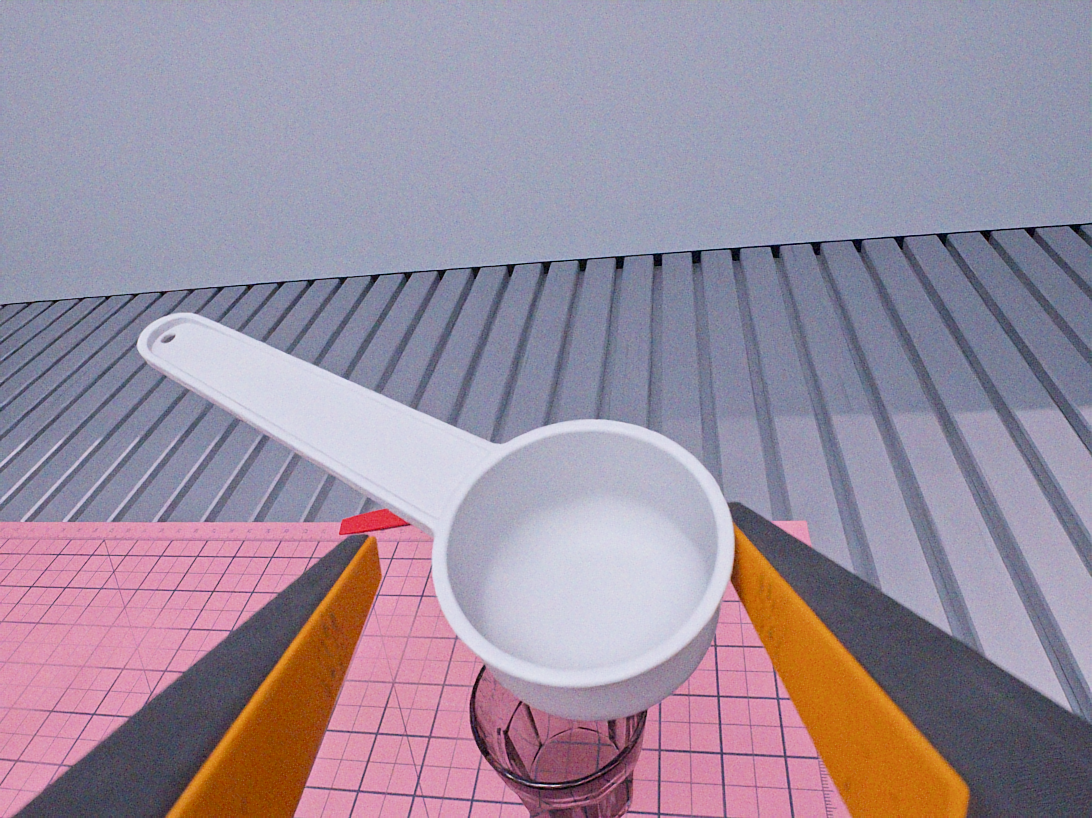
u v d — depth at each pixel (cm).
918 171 58.9
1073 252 56.3
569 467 12.5
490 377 54.0
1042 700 5.5
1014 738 5.1
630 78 57.4
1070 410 42.7
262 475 48.4
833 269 59.6
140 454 52.5
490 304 63.4
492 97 59.7
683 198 63.0
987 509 38.4
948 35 52.5
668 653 9.0
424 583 38.3
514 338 58.0
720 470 42.5
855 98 56.1
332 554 10.6
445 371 55.6
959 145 57.2
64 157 68.2
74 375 64.2
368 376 56.6
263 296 71.8
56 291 78.6
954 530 36.4
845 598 7.7
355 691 33.6
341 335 62.8
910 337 50.6
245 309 70.0
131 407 58.4
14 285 78.9
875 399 47.3
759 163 60.2
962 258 58.5
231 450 51.2
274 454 50.1
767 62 55.3
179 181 68.3
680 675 10.1
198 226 71.1
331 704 8.7
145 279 76.0
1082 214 59.2
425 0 55.7
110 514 47.4
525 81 58.6
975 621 32.1
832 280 59.3
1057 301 51.2
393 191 66.1
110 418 57.2
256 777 6.5
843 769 6.8
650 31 55.1
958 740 5.2
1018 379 45.0
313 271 72.7
